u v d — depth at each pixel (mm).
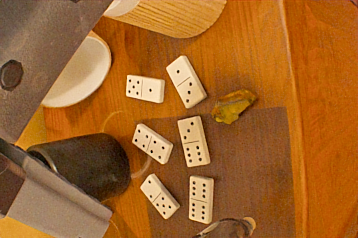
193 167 388
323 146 446
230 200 366
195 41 369
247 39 336
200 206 377
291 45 317
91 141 415
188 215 398
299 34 400
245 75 342
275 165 334
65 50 60
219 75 358
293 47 317
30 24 52
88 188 383
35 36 53
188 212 398
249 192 352
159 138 400
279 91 324
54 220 79
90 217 91
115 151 424
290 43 317
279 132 328
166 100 398
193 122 370
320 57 468
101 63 443
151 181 412
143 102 418
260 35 328
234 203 363
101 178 397
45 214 75
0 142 72
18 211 68
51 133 531
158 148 400
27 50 53
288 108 321
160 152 399
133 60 420
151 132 407
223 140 363
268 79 329
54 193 76
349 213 602
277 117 328
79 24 61
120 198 458
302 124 320
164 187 411
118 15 296
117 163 419
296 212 325
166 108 400
